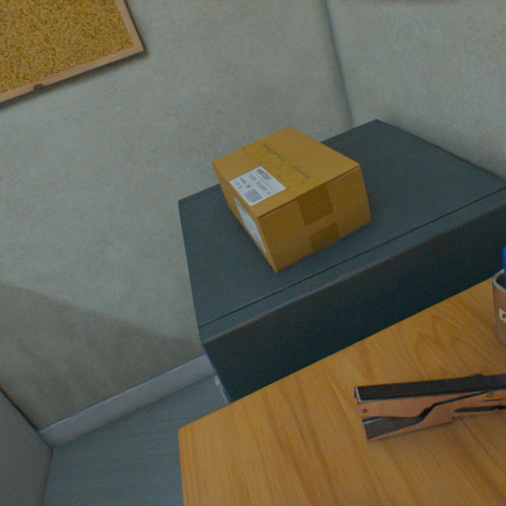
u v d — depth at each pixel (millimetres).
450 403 387
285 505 387
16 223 1041
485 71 606
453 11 622
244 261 640
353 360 497
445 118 746
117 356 1265
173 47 992
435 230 570
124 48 946
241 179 658
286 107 1123
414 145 795
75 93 971
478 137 678
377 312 584
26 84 920
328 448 420
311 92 1127
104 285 1168
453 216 584
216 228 750
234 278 611
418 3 695
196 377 1363
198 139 1089
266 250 587
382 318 591
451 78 687
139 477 1152
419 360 472
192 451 460
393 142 832
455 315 509
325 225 596
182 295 1249
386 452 401
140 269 1180
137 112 1023
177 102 1041
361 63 987
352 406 449
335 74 1127
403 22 757
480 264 605
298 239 585
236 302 566
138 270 1180
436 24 671
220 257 668
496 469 363
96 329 1212
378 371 476
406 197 657
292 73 1094
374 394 391
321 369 500
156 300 1231
